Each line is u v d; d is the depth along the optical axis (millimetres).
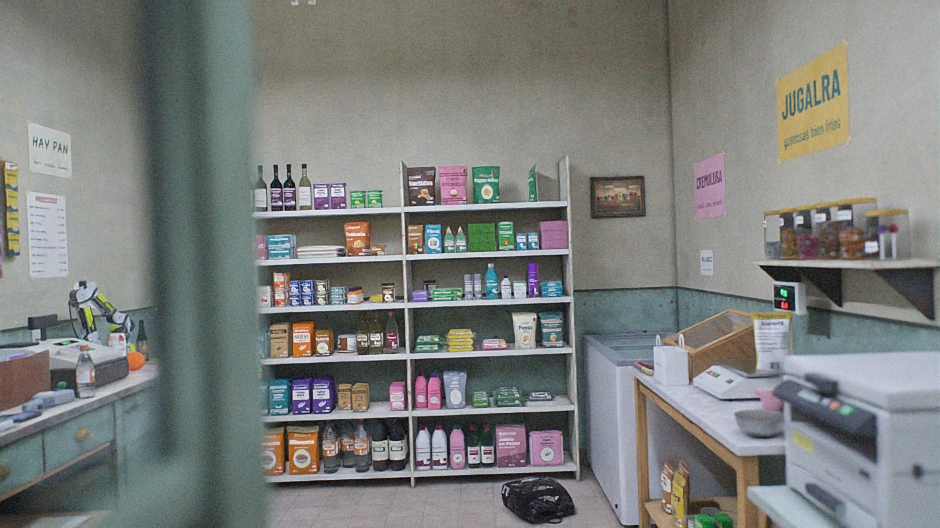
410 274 4434
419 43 4511
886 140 2181
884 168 2197
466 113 4515
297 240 4520
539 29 4511
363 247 4206
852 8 2346
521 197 4521
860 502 1495
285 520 3741
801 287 2552
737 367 2623
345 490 4193
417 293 4203
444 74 4513
